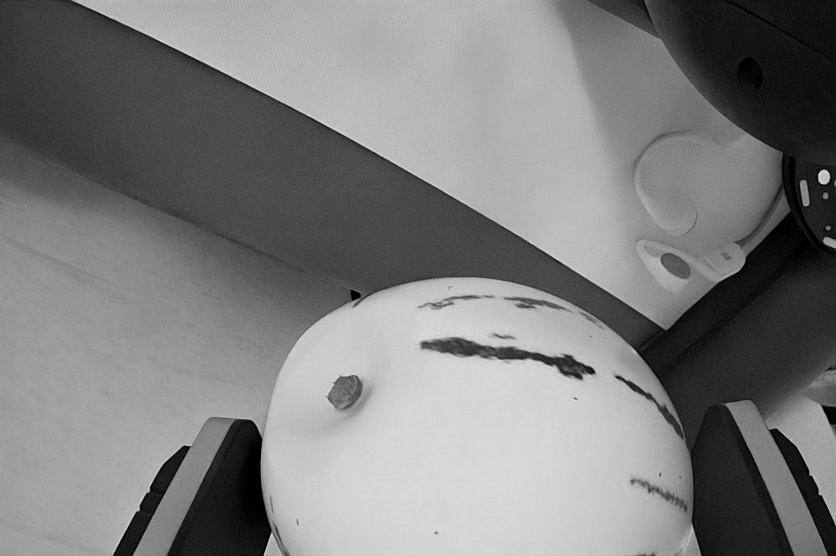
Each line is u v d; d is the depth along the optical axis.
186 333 0.300
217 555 0.058
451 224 0.258
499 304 0.066
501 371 0.057
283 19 0.164
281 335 0.359
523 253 0.285
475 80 0.199
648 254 0.277
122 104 0.172
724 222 0.298
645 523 0.055
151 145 0.190
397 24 0.175
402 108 0.203
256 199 0.223
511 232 0.271
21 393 0.191
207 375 0.291
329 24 0.169
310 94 0.189
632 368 0.068
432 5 0.172
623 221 0.278
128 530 0.056
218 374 0.298
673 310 0.361
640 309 0.347
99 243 0.288
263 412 0.304
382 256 0.266
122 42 0.153
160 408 0.253
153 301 0.295
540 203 0.257
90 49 0.150
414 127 0.211
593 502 0.053
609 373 0.063
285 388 0.070
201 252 0.353
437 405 0.055
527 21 0.183
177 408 0.261
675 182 0.264
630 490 0.055
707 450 0.066
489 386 0.056
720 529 0.057
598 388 0.059
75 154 0.181
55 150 0.176
